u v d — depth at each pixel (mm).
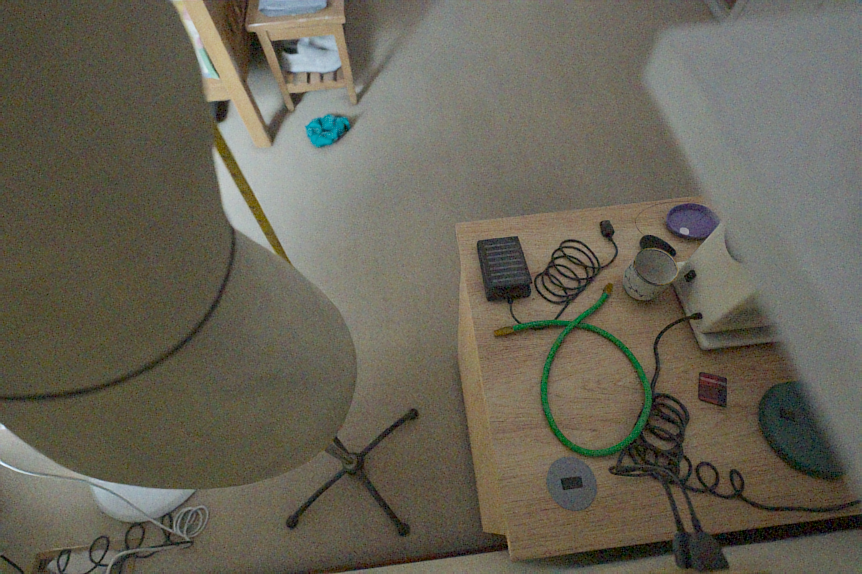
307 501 1305
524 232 910
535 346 791
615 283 848
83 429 349
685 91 161
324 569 1218
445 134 2095
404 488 1369
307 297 453
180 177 236
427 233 1825
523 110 2159
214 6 1656
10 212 166
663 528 651
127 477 420
